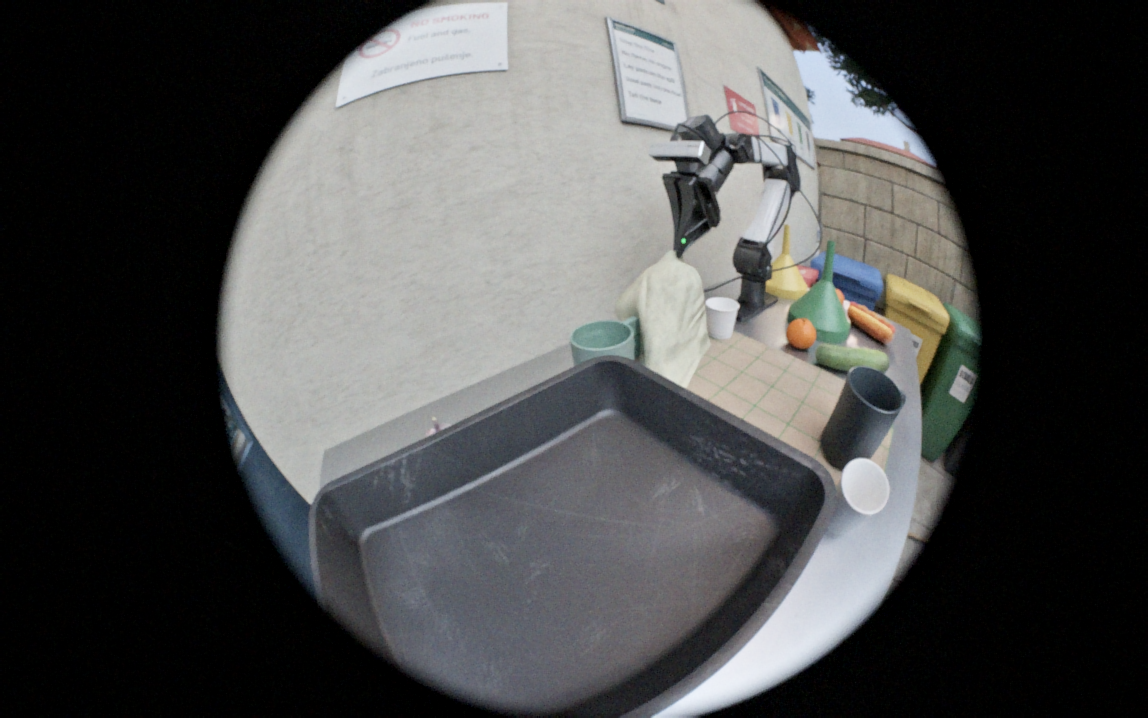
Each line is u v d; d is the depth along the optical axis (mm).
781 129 822
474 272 417
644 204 565
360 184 246
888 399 184
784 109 801
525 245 452
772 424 294
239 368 150
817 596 102
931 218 599
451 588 152
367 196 262
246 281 140
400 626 96
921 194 601
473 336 455
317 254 238
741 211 800
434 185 323
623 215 545
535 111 355
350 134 192
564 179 443
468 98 281
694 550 183
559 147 411
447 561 176
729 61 520
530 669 91
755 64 591
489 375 498
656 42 376
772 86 692
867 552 110
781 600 84
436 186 325
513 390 412
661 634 119
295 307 233
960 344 424
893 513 125
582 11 260
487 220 397
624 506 234
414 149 276
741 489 220
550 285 510
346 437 343
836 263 1092
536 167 405
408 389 407
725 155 360
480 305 444
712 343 473
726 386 370
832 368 362
